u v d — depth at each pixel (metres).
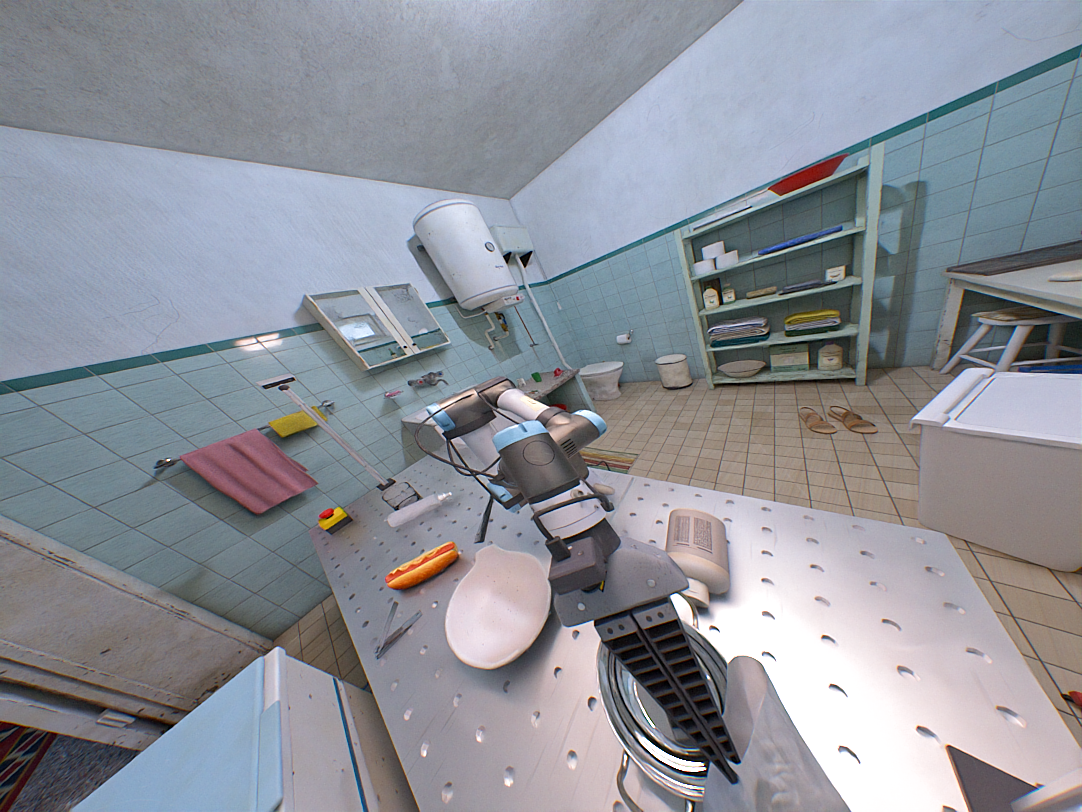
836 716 0.248
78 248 0.897
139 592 0.897
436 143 1.451
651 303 2.247
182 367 1.035
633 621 0.202
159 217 1.019
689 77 1.416
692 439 1.611
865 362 1.520
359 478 1.439
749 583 0.366
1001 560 0.709
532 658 0.362
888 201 1.312
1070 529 0.594
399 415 1.605
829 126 1.277
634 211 1.917
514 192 2.275
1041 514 0.613
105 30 0.699
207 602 1.049
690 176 1.647
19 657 0.743
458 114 1.311
